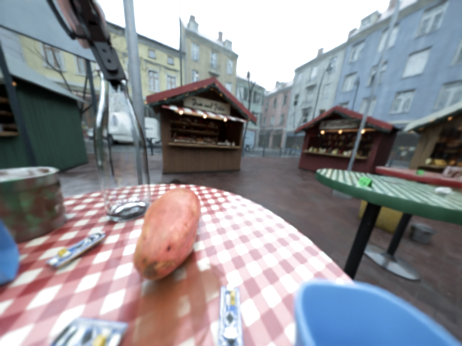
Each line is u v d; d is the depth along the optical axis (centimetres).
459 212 44.4
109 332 10.2
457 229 239.2
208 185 357.3
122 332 10.5
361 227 83.6
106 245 19.5
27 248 18.0
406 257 163.9
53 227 21.3
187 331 11.6
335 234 196.7
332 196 352.5
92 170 402.9
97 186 293.3
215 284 15.4
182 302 13.5
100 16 18.1
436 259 164.6
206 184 363.9
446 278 139.8
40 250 17.9
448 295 122.7
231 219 28.5
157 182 348.1
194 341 11.0
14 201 17.5
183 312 12.8
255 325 12.3
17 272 15.0
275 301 14.3
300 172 637.8
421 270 147.0
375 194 57.0
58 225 21.9
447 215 45.7
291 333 12.0
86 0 15.5
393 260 150.1
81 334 10.1
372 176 92.6
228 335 10.7
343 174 91.1
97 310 12.4
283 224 28.3
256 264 18.5
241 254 19.9
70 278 14.9
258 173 544.5
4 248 15.9
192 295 14.2
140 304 13.1
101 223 24.0
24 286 13.8
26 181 18.0
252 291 15.1
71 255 16.4
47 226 20.5
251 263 18.6
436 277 139.9
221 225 26.2
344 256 157.4
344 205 301.7
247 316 12.9
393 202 53.3
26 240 19.1
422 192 62.3
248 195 312.9
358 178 82.0
